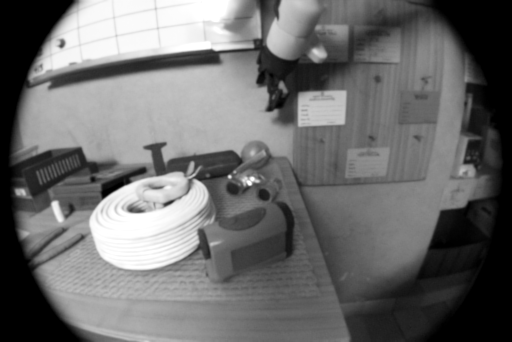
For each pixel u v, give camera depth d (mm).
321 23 508
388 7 484
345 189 692
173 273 243
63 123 635
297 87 567
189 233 259
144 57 505
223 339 170
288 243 235
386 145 616
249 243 211
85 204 387
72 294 207
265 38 543
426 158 626
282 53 381
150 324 182
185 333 175
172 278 236
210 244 196
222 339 170
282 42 362
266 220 219
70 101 609
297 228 312
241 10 508
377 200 704
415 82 548
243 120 622
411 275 831
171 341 168
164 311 196
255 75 577
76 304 195
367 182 660
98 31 524
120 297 210
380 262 803
